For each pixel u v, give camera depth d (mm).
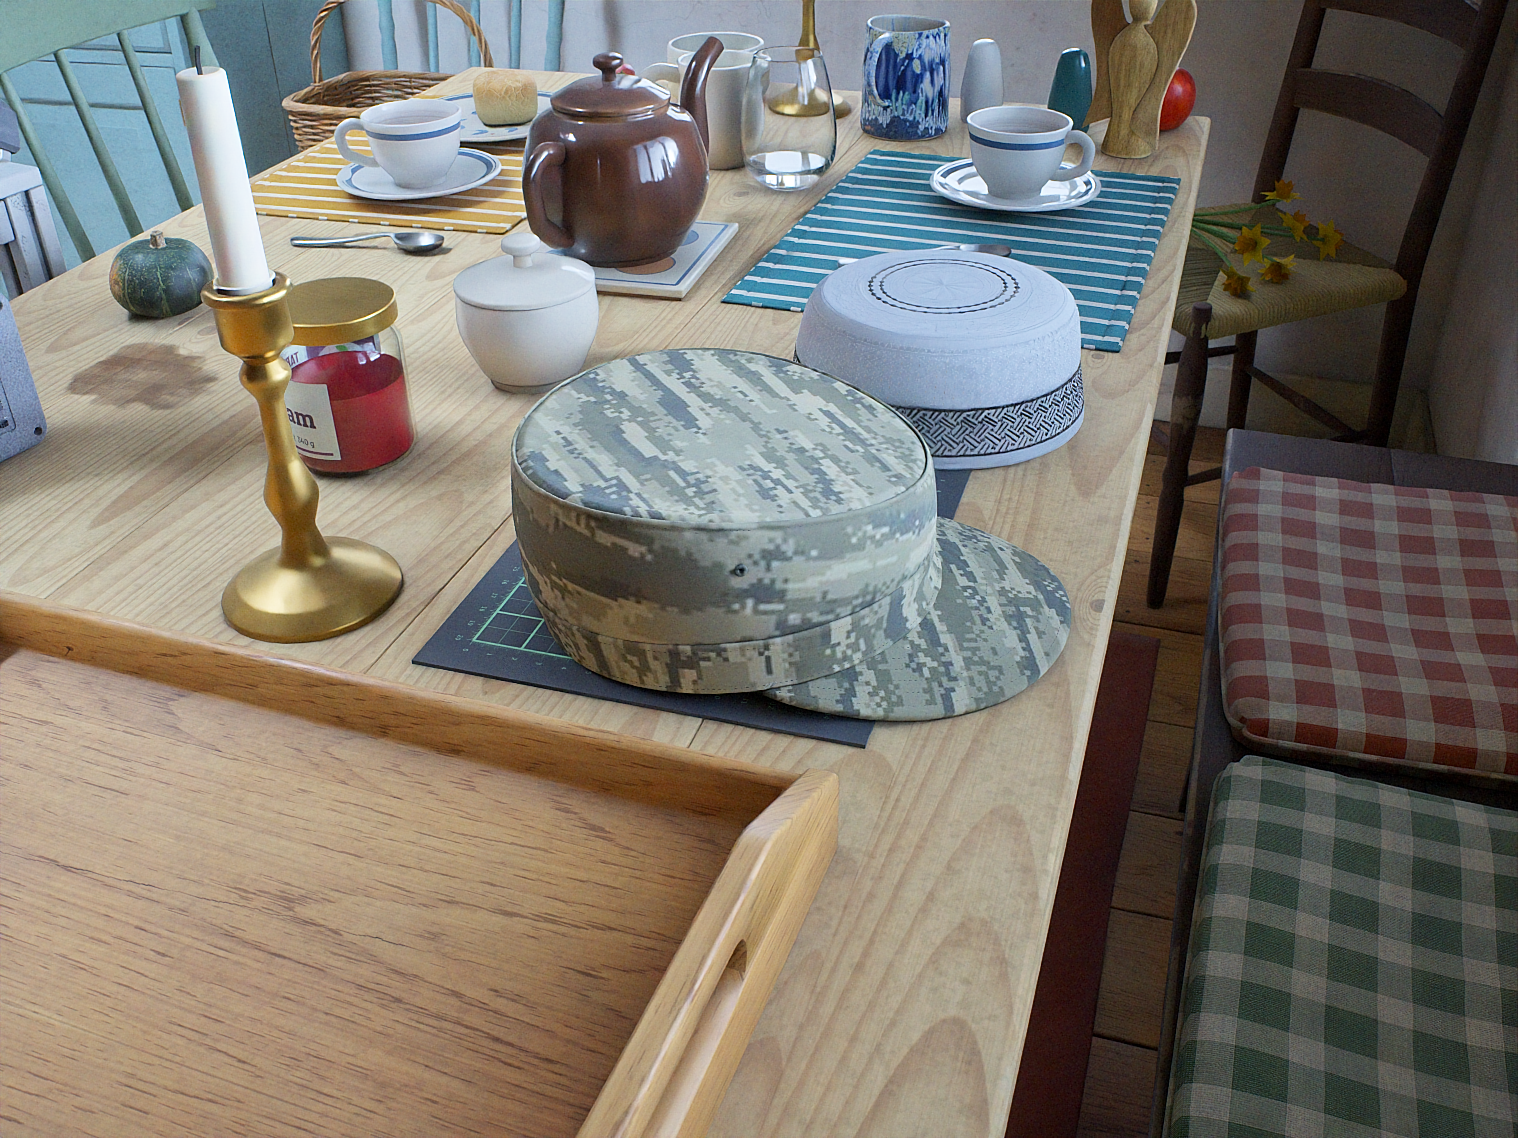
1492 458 1787
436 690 590
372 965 502
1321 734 1043
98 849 552
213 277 1041
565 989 492
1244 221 2091
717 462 631
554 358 888
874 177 1273
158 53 2258
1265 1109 765
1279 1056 794
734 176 1289
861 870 549
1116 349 950
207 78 572
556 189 1022
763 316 1013
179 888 534
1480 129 2133
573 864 543
